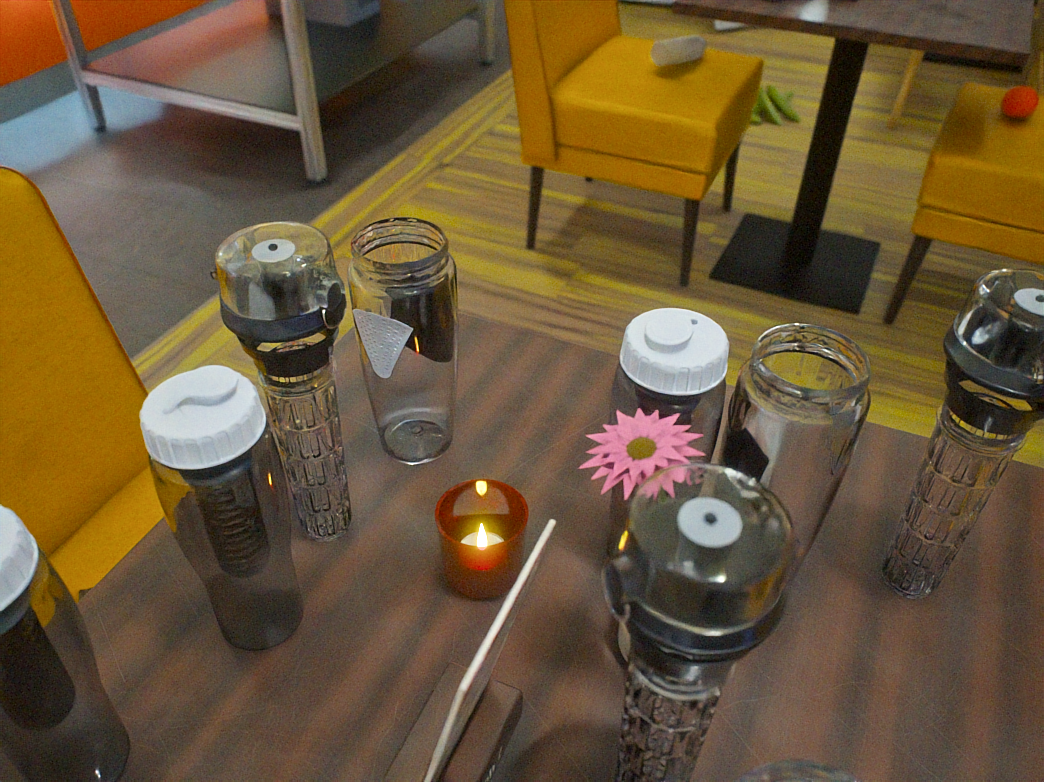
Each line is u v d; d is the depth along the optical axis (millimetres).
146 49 3082
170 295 2305
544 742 577
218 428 493
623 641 612
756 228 2571
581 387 859
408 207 2683
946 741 578
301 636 638
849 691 606
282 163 2914
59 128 3125
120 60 2996
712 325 572
